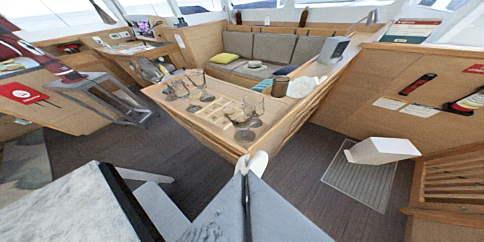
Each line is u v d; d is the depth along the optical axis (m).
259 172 0.176
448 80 0.679
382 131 1.119
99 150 1.493
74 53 2.092
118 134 1.657
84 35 1.959
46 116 1.318
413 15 0.900
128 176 0.761
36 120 1.279
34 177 1.300
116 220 0.436
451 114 0.776
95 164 0.598
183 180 1.174
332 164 1.177
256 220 0.067
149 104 2.094
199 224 0.067
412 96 0.816
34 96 1.182
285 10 1.490
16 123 1.671
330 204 0.964
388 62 0.758
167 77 1.942
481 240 0.550
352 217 0.902
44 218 0.456
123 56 1.750
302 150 1.300
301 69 0.757
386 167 1.123
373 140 0.938
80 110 1.498
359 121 1.172
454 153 0.881
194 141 1.484
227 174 1.183
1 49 0.820
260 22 1.743
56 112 1.359
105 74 1.185
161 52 1.846
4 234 0.431
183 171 1.235
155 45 1.884
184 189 1.117
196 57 2.009
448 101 0.740
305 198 1.003
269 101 0.549
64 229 0.428
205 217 0.070
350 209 0.934
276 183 1.097
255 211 0.073
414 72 0.728
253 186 0.095
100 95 2.345
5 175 1.342
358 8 1.168
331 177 1.098
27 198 0.510
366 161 1.086
